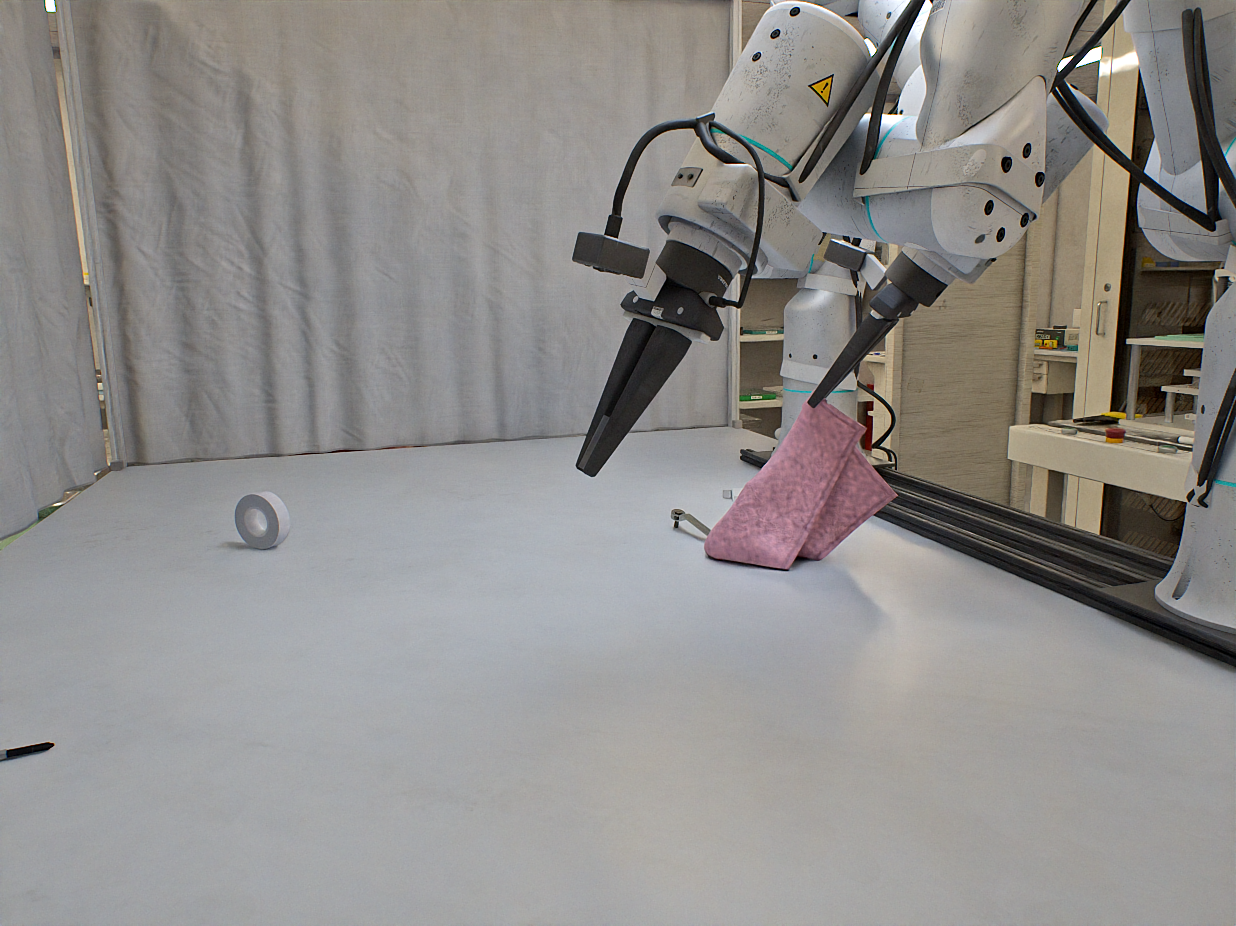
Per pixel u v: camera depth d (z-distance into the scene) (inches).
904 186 25.36
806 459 39.57
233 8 63.56
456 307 72.03
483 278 72.24
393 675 28.67
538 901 17.87
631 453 67.38
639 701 26.53
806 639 30.98
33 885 18.66
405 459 66.67
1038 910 17.35
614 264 24.97
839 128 26.40
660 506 50.57
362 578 38.63
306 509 51.46
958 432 135.51
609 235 25.67
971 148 24.10
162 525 48.42
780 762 22.95
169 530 47.33
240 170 65.62
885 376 130.08
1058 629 31.45
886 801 21.12
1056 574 35.10
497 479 58.82
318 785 22.28
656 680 27.94
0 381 46.14
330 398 70.25
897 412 129.71
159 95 63.28
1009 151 24.24
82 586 38.26
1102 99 116.64
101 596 36.92
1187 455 69.03
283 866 19.13
